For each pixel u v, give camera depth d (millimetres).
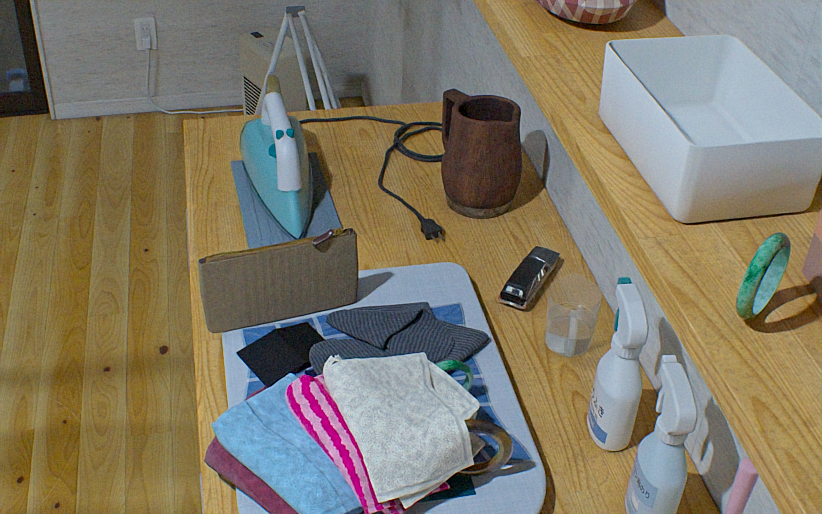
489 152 1581
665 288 798
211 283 1313
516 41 1136
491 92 2028
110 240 2990
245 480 1128
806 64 933
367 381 1156
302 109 3364
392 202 1691
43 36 3357
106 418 2424
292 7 2642
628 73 913
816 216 882
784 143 827
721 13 1083
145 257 2932
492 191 1617
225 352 1340
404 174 1760
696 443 1251
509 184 1625
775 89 924
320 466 1114
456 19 2249
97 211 3106
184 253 2955
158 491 2255
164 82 3556
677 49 983
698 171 825
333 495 1096
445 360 1324
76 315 2717
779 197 864
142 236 3012
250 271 1324
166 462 2324
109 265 2896
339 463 1110
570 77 1071
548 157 1718
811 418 684
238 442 1123
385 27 3148
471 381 1260
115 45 3433
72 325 2685
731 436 1157
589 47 1133
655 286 817
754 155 828
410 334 1357
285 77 3253
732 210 861
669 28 1185
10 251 2929
